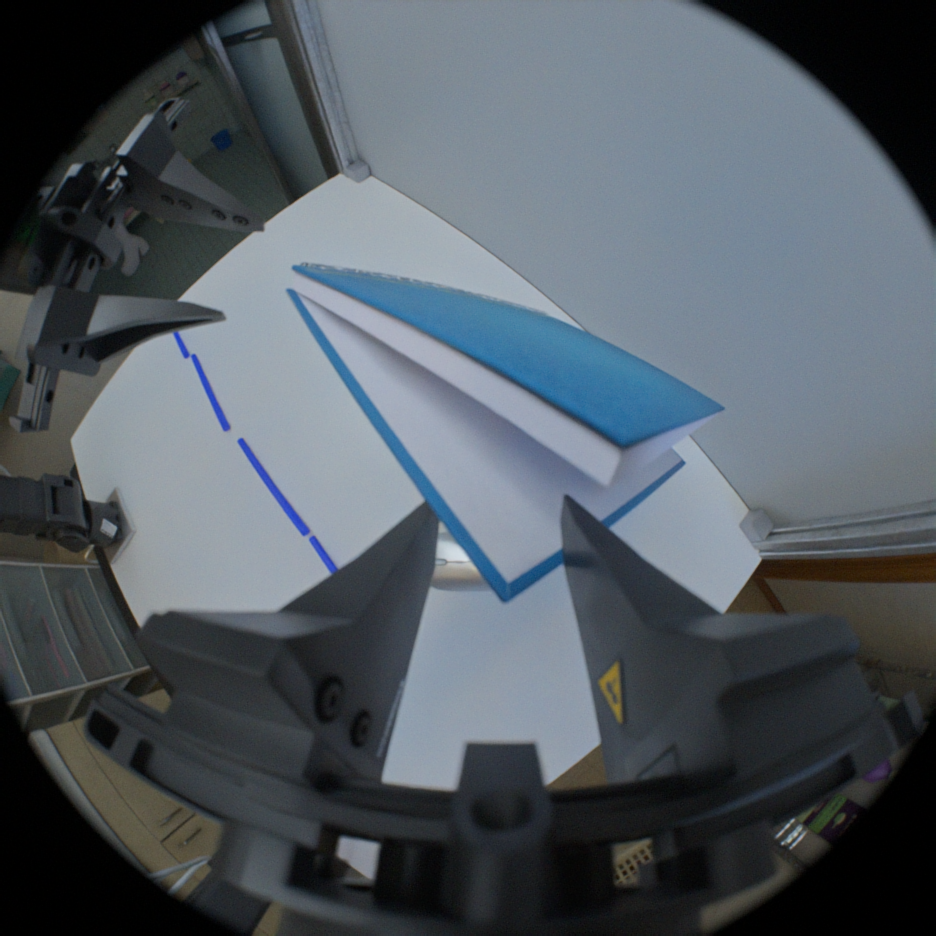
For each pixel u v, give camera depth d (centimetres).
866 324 13.8
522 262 41.7
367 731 6.2
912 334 10.7
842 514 24.7
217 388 42.0
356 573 7.4
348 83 30.5
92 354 10.9
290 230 46.9
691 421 11.2
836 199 10.3
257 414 41.2
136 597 36.9
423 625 36.9
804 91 6.6
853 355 16.1
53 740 32.4
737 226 17.8
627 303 33.5
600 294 35.7
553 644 36.4
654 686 5.3
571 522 9.7
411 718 34.9
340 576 7.3
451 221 45.4
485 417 14.3
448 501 10.2
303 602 6.4
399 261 44.9
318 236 46.3
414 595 9.1
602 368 12.5
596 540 8.5
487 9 13.5
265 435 40.7
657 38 9.8
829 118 6.7
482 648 36.4
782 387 24.1
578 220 29.6
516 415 8.0
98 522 33.0
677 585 6.7
